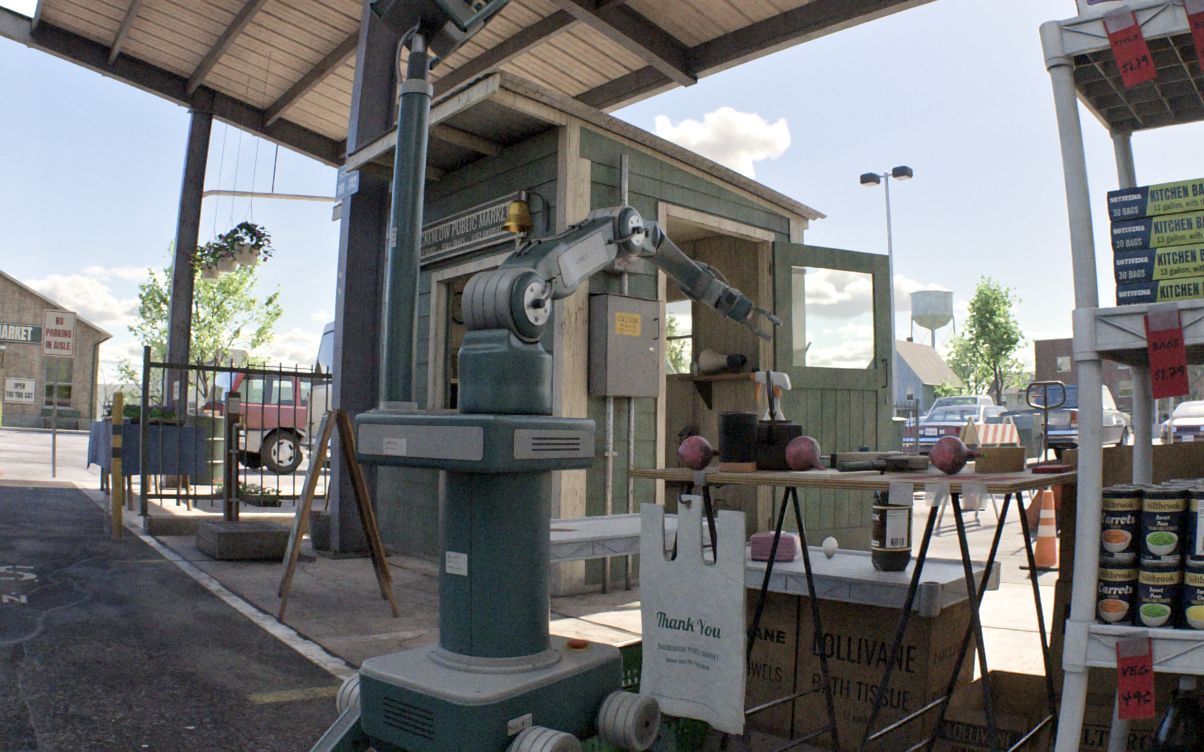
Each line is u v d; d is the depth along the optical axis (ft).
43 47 26.179
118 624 9.317
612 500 14.348
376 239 17.734
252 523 16.944
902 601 5.912
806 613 6.792
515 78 13.010
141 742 5.720
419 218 4.462
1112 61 3.753
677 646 5.290
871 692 6.219
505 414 4.143
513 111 14.253
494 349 4.144
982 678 4.100
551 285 4.402
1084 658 3.335
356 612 11.558
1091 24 3.457
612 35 22.751
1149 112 4.160
